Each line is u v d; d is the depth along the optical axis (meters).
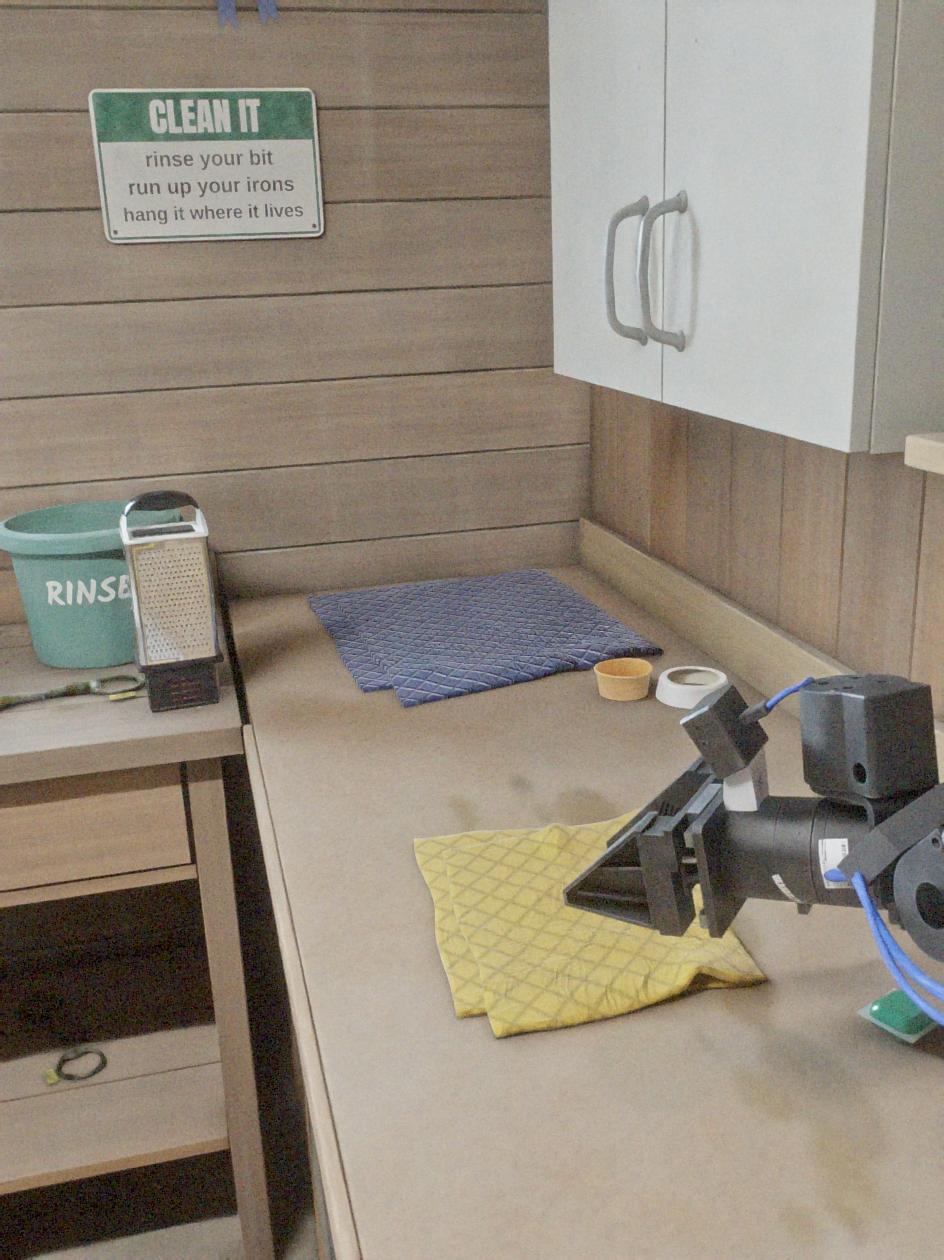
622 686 1.519
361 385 2.013
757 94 0.966
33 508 1.938
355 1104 0.819
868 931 1.001
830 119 0.868
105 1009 2.027
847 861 0.645
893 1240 0.691
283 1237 1.862
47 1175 1.667
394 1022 0.905
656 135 1.165
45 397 1.910
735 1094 0.815
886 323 0.867
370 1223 0.718
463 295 2.013
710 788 0.728
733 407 1.067
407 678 1.599
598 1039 0.877
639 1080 0.832
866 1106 0.799
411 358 2.021
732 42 0.997
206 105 1.828
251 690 1.618
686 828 0.702
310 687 1.621
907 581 1.234
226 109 1.837
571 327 1.470
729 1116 0.795
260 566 2.059
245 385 1.978
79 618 1.696
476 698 1.558
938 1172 0.740
